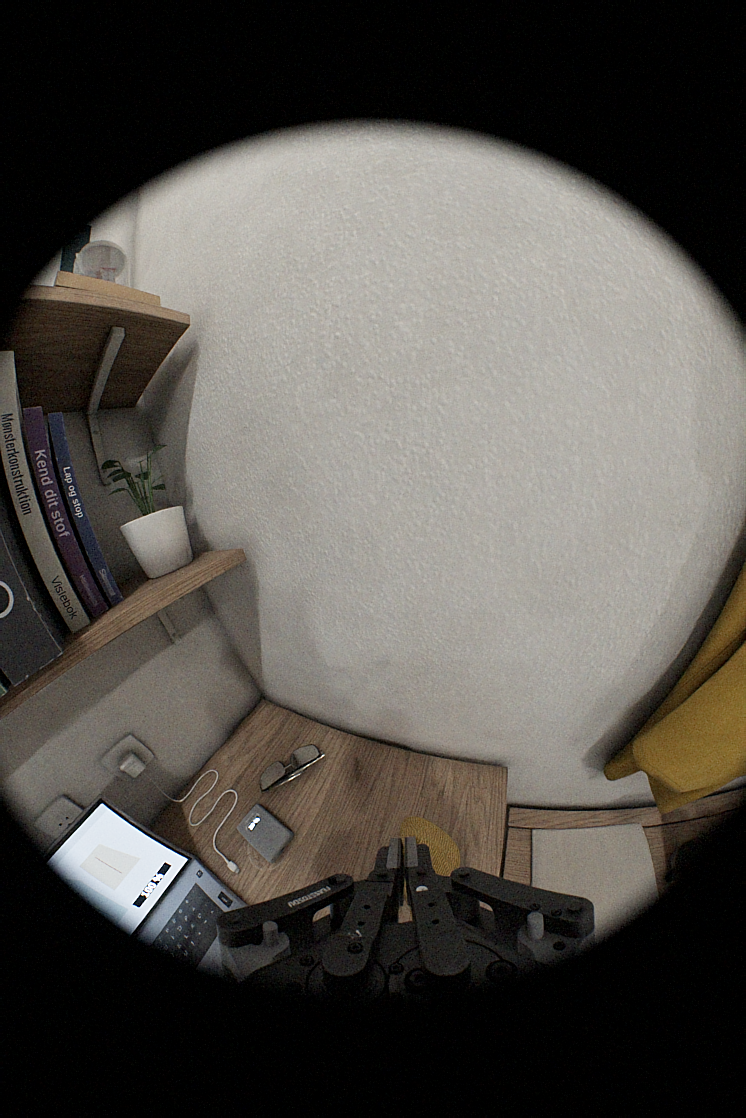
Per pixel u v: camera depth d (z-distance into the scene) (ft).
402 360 0.535
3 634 0.191
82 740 0.637
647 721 0.582
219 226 0.406
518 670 0.800
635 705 0.625
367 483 0.737
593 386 0.375
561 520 0.549
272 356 0.651
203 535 1.255
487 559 0.686
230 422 0.838
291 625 1.234
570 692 0.741
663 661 0.519
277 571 1.089
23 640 0.234
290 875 0.654
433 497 0.675
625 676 0.611
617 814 0.845
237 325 0.630
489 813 0.835
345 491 0.778
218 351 0.708
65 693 0.630
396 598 0.881
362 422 0.656
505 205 0.210
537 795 1.167
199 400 0.853
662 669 0.529
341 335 0.552
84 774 0.572
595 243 0.181
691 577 0.401
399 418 0.613
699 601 0.401
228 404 0.804
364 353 0.558
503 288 0.349
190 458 1.034
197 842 0.744
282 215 0.362
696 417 0.261
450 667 0.924
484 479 0.596
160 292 0.639
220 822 0.893
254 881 0.600
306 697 1.590
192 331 0.700
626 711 0.654
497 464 0.566
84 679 0.745
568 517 0.538
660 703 0.565
